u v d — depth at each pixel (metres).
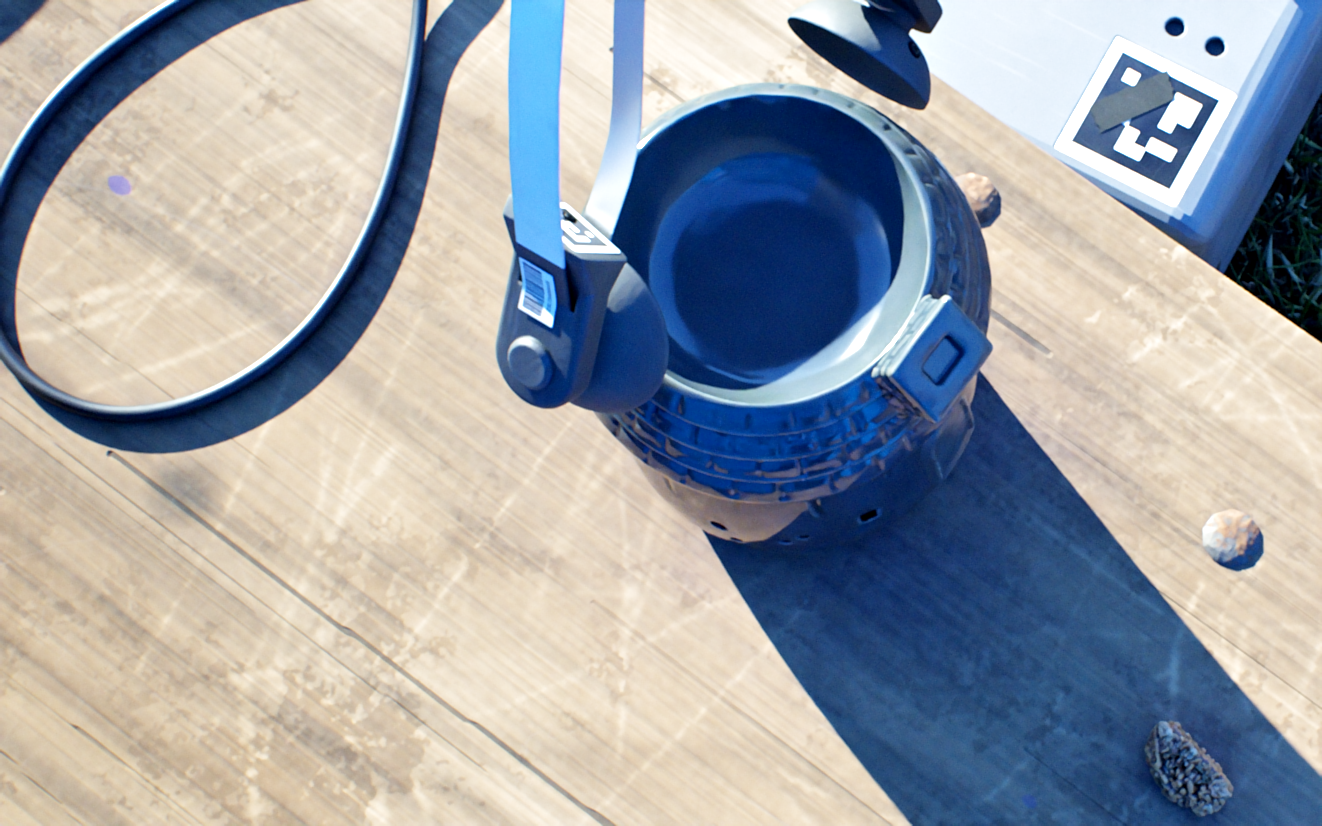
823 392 0.655
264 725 0.756
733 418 0.656
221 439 0.779
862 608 0.764
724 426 0.658
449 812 0.748
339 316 0.789
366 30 0.815
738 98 0.677
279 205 0.799
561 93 0.809
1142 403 0.780
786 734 0.754
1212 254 1.282
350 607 0.765
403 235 0.796
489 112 0.807
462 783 0.751
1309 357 0.783
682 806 0.748
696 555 0.768
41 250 0.796
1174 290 0.790
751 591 0.765
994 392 0.781
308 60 0.812
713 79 0.809
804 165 0.691
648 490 0.774
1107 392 0.781
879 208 0.686
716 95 0.679
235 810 0.749
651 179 0.681
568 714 0.756
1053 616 0.762
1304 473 0.774
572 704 0.757
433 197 0.800
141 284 0.793
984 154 0.802
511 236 0.619
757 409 0.654
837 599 0.764
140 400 0.783
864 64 0.719
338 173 0.802
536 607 0.764
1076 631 0.761
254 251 0.795
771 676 0.758
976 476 0.774
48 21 0.816
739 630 0.762
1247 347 0.784
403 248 0.795
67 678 0.760
